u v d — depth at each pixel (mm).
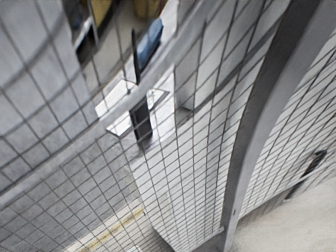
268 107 555
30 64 316
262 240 1223
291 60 506
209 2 386
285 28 501
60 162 404
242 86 616
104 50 3578
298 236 1176
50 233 571
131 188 749
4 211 464
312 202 1244
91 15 3498
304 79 726
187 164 709
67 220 566
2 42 330
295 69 525
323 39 518
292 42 497
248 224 1176
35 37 337
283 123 815
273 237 1211
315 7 476
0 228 450
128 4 3604
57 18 339
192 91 560
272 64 522
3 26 302
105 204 591
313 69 720
